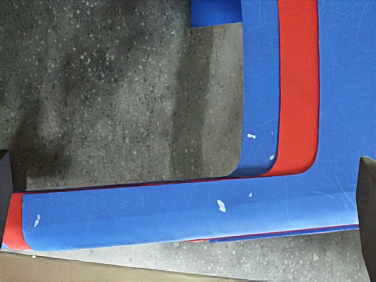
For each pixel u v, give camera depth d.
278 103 0.889
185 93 1.381
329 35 0.855
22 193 1.064
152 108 1.331
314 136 0.860
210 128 1.413
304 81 0.871
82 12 1.252
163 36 1.357
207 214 0.916
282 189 0.870
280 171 0.878
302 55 0.874
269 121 0.893
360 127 0.831
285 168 0.875
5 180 0.197
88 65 1.253
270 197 0.877
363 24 0.837
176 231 0.943
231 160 1.442
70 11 1.237
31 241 1.053
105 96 1.270
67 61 1.228
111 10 1.289
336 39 0.851
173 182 0.946
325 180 0.846
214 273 1.397
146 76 1.327
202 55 1.413
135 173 1.299
